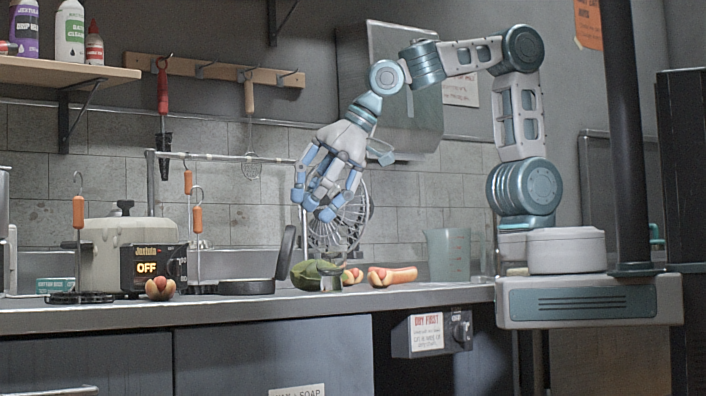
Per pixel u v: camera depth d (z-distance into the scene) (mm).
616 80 1639
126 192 2379
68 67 2113
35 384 1505
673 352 1619
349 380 1877
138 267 1813
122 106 2409
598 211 3495
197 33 2571
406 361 2439
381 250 2847
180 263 1838
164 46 2505
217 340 1712
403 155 2838
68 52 2177
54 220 2258
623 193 1612
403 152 2835
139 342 1622
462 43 1961
